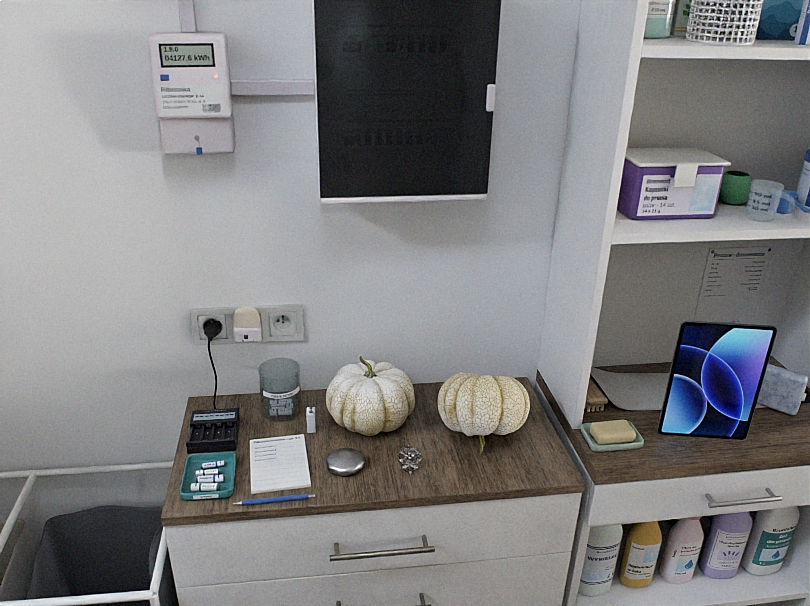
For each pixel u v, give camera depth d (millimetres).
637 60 1072
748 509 1368
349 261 1407
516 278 1475
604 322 1545
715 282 1534
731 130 1383
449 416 1312
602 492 1292
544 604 1409
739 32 1097
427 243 1412
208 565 1241
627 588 1556
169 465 1530
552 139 1350
